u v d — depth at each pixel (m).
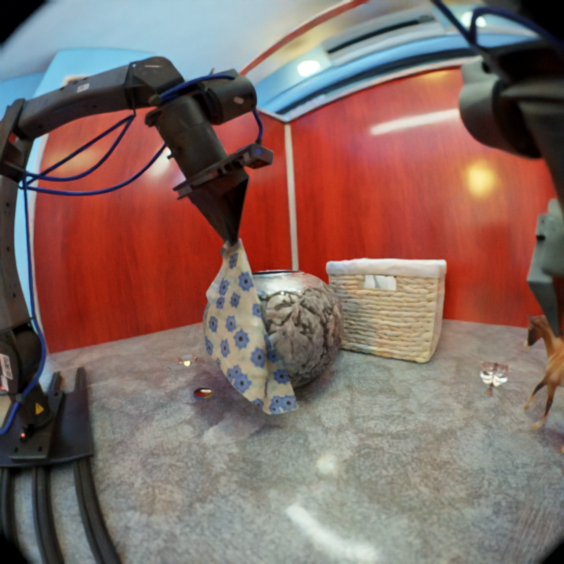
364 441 0.244
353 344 0.526
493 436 0.179
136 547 0.080
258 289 0.330
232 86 0.213
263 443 0.257
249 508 0.156
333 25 1.333
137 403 0.324
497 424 0.196
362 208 0.876
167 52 1.494
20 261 1.045
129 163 0.605
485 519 0.076
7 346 0.128
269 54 0.546
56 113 0.132
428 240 0.709
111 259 0.613
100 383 0.367
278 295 0.324
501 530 0.051
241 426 0.291
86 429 0.199
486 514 0.081
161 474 0.186
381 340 0.480
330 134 0.909
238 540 0.117
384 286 0.672
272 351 0.300
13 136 0.732
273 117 1.000
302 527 0.133
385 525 0.120
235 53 1.798
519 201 0.442
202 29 1.268
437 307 0.409
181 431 0.270
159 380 0.413
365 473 0.192
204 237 0.842
